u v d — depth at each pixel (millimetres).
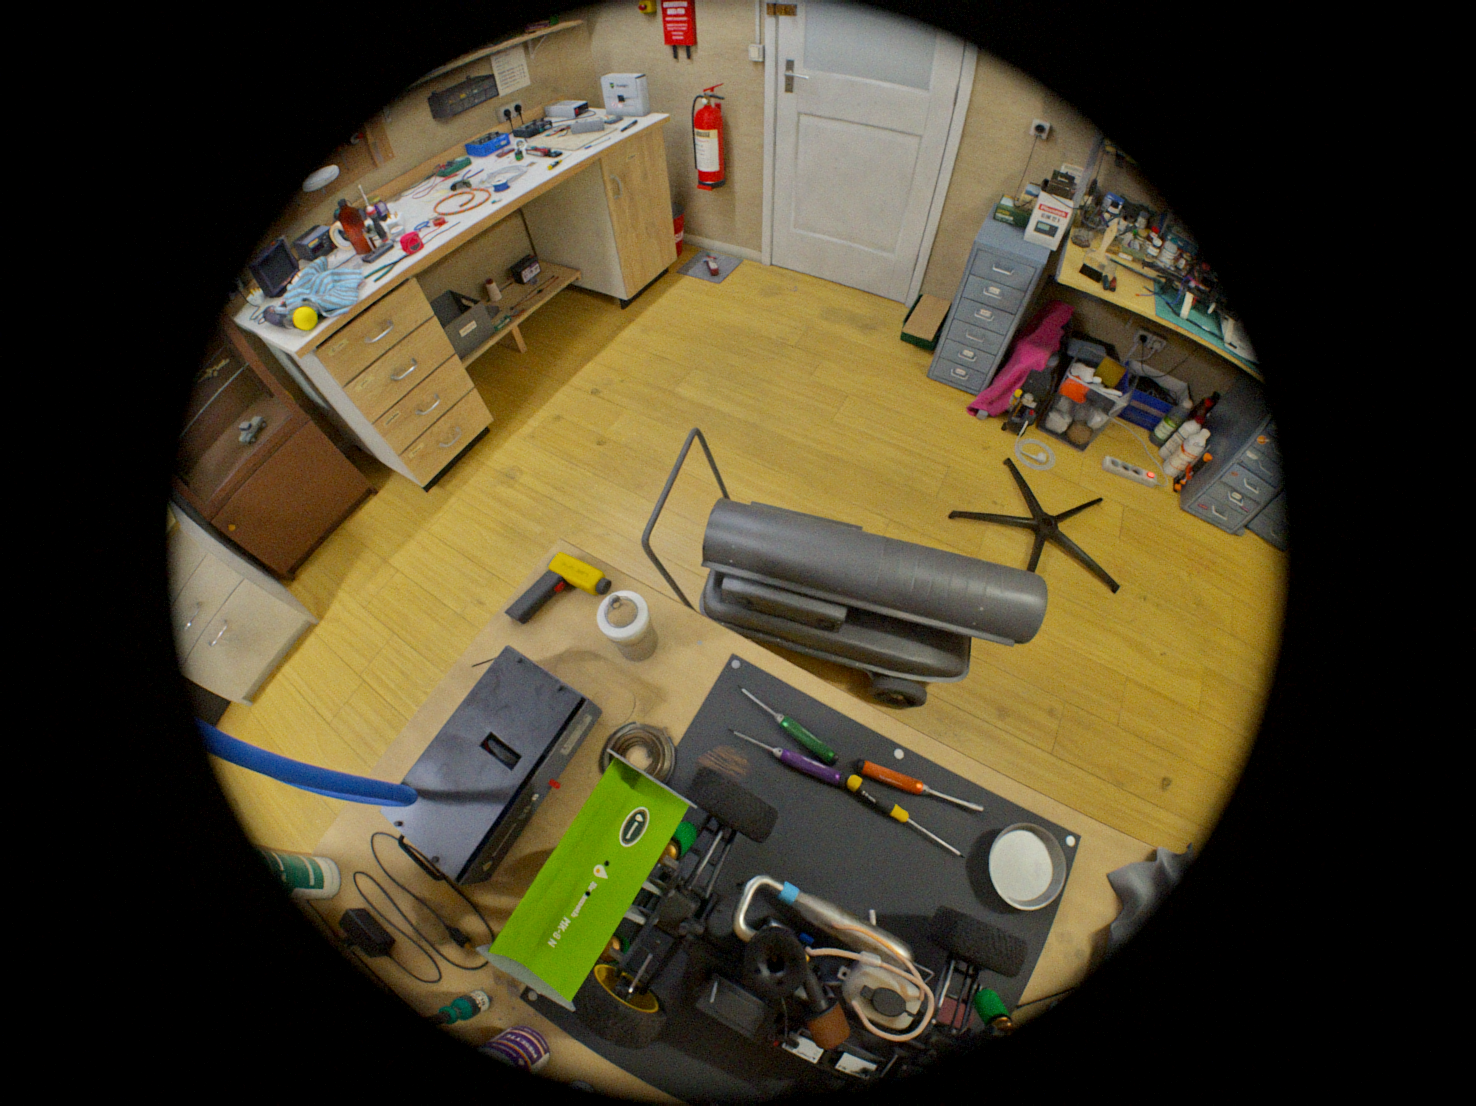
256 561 1809
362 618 1741
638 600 670
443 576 1825
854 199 2297
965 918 473
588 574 791
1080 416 2016
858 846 611
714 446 2112
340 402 1621
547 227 2408
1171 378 2062
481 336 2227
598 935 409
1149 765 1383
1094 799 1349
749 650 755
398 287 1489
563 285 2492
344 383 1460
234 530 1516
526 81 2025
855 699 712
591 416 2231
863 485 1979
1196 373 1993
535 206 2328
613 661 753
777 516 1338
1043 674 1559
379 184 1742
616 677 740
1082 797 1356
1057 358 1971
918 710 1521
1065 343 2044
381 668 1639
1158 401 1982
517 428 2210
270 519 1635
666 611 793
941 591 1222
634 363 2410
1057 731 1463
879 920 565
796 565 1292
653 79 2239
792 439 2118
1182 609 1648
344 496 1888
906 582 1237
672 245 2644
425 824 553
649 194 2294
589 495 1998
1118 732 1445
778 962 433
